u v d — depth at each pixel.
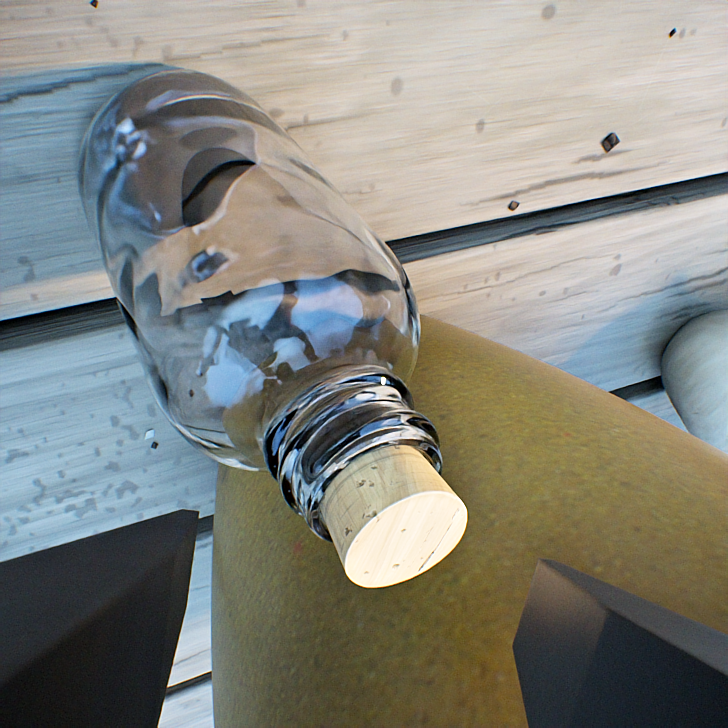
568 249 0.220
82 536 0.207
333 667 0.114
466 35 0.168
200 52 0.147
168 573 0.054
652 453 0.130
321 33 0.154
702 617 0.098
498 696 0.097
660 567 0.105
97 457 0.193
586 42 0.181
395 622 0.112
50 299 0.163
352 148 0.172
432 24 0.163
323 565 0.128
